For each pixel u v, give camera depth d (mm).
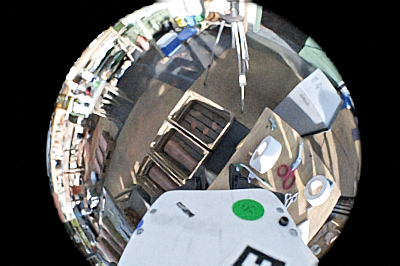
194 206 62
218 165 1204
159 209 61
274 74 1047
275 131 323
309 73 894
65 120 1066
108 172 1616
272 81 1059
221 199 68
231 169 132
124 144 1503
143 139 1411
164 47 1159
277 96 1052
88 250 1165
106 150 1418
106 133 1542
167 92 1351
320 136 904
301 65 922
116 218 656
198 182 121
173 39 1118
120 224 626
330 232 552
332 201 238
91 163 1835
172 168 1095
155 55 1478
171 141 1240
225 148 1192
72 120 1180
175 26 1452
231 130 1181
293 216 294
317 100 439
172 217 53
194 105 1263
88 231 1871
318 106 440
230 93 1177
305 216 279
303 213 283
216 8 814
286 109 786
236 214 51
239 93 1154
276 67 1032
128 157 1475
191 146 1260
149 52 1530
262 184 331
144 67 1511
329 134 853
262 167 252
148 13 856
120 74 1624
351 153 671
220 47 1214
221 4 671
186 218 52
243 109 1145
